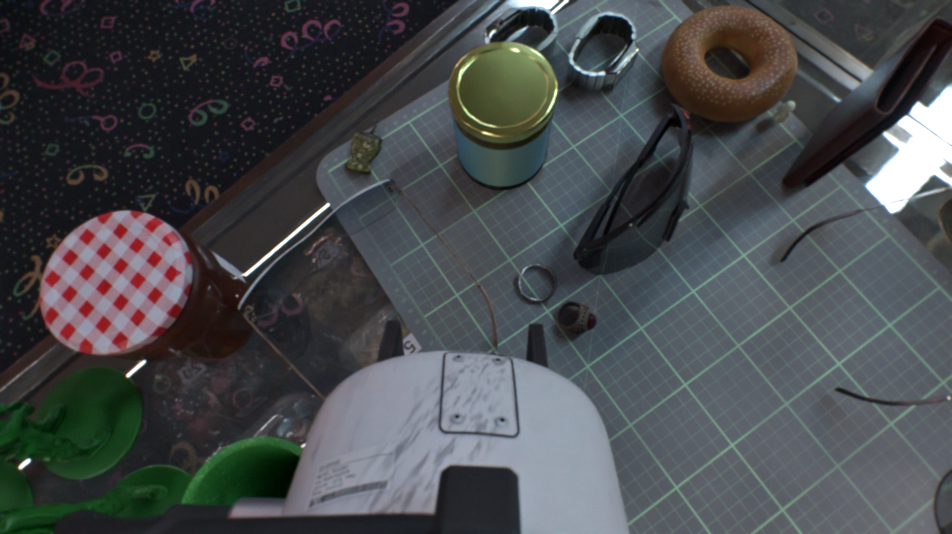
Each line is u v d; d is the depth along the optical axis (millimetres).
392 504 93
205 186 1524
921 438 366
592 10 474
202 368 1380
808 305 394
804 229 410
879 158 455
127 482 383
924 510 354
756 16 425
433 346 399
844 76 447
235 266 436
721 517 358
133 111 1605
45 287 306
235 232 444
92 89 1634
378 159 444
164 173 1542
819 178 401
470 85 356
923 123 433
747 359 386
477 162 392
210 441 1329
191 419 1346
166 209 1510
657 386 384
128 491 357
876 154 455
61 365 420
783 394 378
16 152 1585
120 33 1686
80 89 1636
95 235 314
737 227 413
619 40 465
